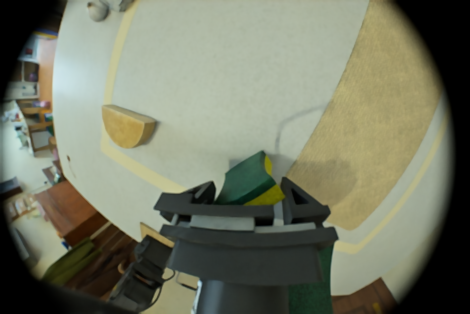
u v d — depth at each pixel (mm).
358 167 149
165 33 143
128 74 175
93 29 149
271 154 176
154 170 226
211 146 189
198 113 177
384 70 95
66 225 649
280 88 146
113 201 307
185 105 176
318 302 56
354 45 100
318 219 78
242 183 120
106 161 255
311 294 63
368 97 116
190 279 995
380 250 194
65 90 221
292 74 137
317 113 146
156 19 136
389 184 142
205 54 148
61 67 199
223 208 73
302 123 154
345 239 201
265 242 51
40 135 1498
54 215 630
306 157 163
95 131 234
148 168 228
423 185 119
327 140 150
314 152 159
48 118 1393
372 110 120
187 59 154
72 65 189
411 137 108
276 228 62
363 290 453
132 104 192
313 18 102
